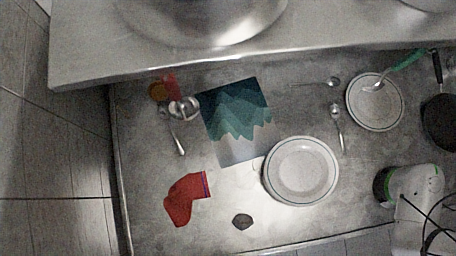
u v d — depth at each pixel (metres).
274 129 1.068
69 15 0.430
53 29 0.425
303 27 0.424
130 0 0.321
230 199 1.023
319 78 1.105
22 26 0.562
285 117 1.077
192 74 1.107
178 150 1.047
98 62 0.414
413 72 1.113
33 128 0.579
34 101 0.595
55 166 0.648
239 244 0.994
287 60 1.118
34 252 0.495
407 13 0.432
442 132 1.061
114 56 0.415
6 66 0.500
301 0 0.433
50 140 0.644
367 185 1.030
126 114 1.052
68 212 0.667
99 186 0.894
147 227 1.004
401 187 0.848
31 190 0.533
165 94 1.085
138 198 1.023
